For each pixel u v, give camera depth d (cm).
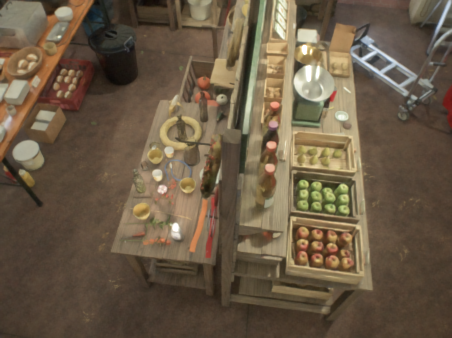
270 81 214.3
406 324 278.3
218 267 300.8
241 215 169.5
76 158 359.5
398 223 326.2
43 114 372.9
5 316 276.0
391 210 333.3
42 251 306.0
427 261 306.8
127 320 277.0
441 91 420.8
